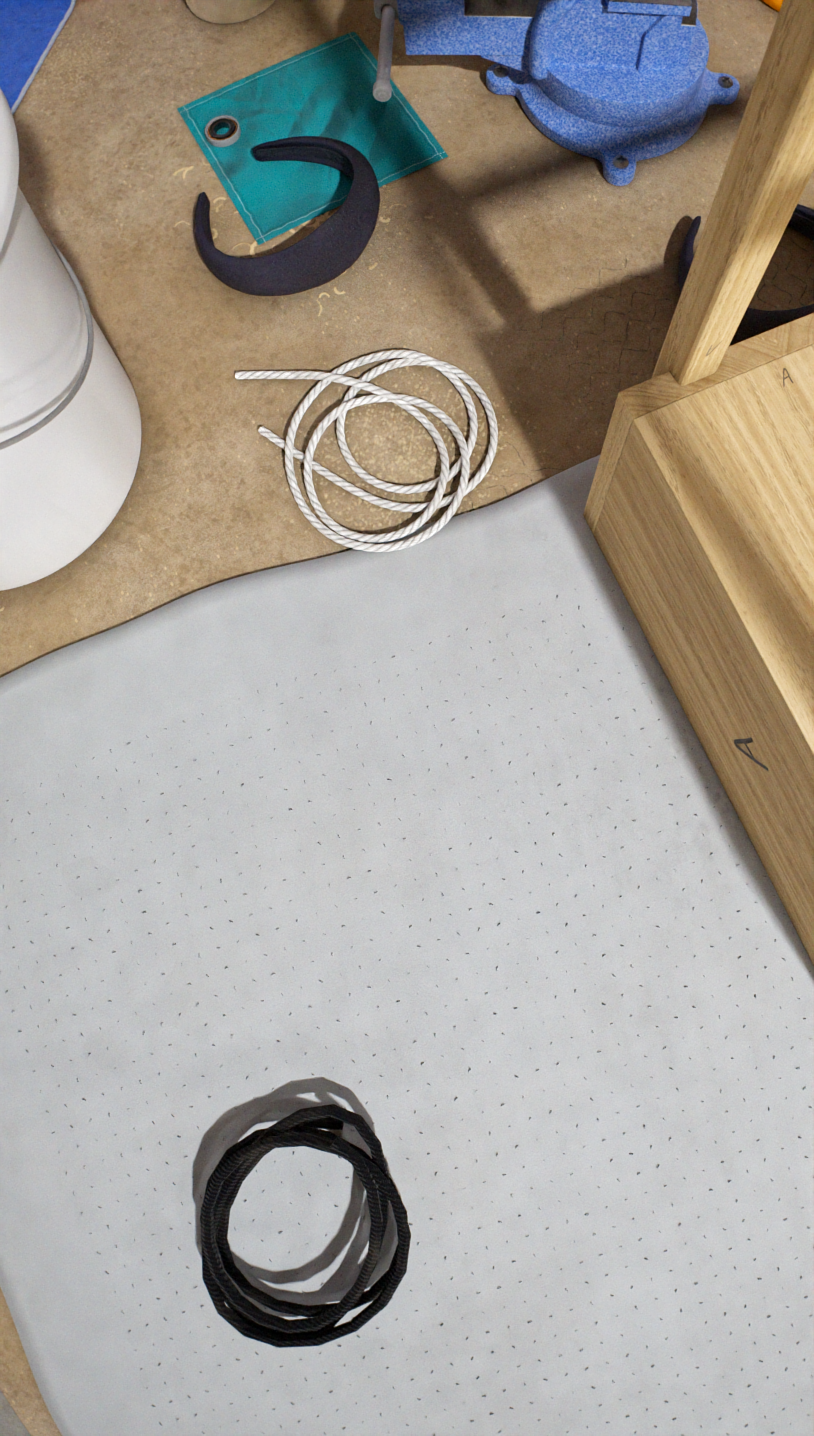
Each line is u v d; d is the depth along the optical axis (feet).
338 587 1.924
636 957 1.783
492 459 1.999
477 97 2.253
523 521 1.976
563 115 2.158
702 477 1.396
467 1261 1.638
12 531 1.613
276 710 1.862
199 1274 1.606
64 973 1.724
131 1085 1.683
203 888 1.776
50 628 1.889
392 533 1.935
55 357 1.451
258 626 1.897
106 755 1.824
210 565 1.936
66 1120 1.658
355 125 2.210
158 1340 1.569
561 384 2.069
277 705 1.864
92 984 1.722
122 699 1.850
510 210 2.172
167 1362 1.559
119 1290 1.587
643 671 1.915
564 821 1.837
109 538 1.940
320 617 1.907
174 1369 1.557
